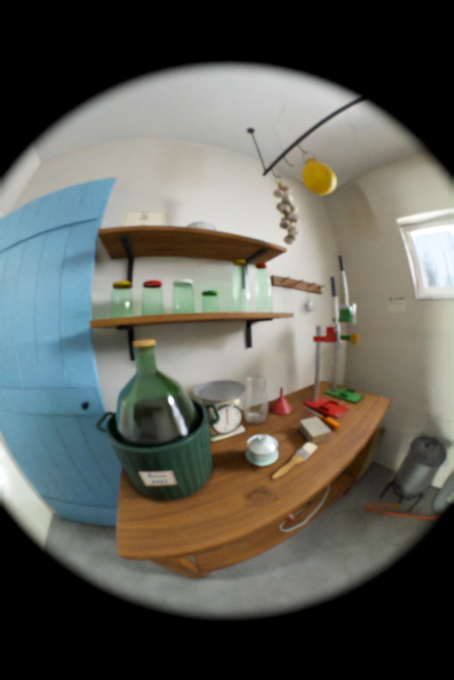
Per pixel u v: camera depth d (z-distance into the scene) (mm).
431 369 501
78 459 405
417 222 410
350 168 583
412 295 621
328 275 1087
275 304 864
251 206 770
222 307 739
